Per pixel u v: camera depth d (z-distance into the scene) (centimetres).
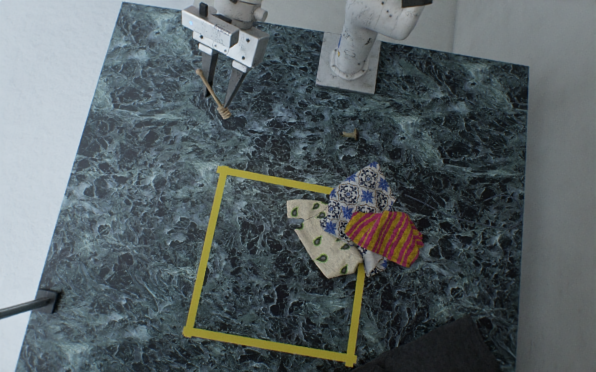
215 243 94.4
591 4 101.1
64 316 90.5
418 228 95.4
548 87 114.4
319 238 94.2
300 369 88.4
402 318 90.9
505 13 150.0
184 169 98.2
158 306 91.2
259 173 98.1
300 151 99.4
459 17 201.2
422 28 205.9
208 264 93.3
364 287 92.4
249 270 93.1
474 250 94.3
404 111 101.8
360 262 91.1
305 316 90.9
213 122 100.9
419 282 92.7
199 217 95.7
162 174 97.9
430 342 87.5
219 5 50.7
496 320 90.9
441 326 89.5
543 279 102.0
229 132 100.3
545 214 106.0
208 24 47.6
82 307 91.0
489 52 158.6
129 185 97.2
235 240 94.5
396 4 71.4
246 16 51.4
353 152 99.4
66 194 96.7
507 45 144.2
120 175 97.8
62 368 88.1
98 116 101.1
